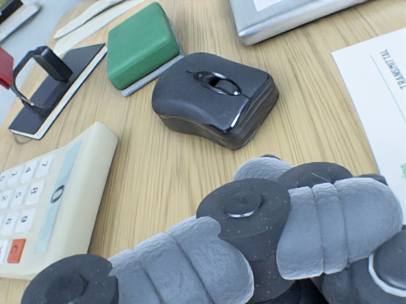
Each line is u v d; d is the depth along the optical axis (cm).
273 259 7.0
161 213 21.8
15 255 23.6
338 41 23.7
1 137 45.0
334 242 6.5
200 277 6.4
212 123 21.2
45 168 28.9
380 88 19.3
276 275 7.2
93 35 50.3
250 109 21.0
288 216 7.0
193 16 37.2
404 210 14.4
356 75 20.9
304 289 8.5
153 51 30.2
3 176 32.6
